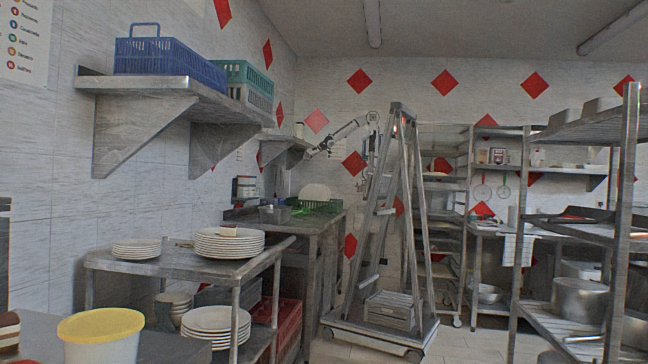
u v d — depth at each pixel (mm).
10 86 1005
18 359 556
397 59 3808
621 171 1052
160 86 1158
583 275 2715
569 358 1274
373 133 2594
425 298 3773
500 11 2653
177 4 1769
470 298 3277
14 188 1037
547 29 2888
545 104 3567
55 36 1134
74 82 1214
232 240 1354
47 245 1156
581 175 3514
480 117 3672
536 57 3529
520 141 3609
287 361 1935
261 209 2315
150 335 681
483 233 2964
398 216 3815
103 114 1317
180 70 1230
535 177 3587
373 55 3810
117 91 1240
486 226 2984
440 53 3619
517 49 3363
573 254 3530
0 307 721
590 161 3500
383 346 2495
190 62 1286
